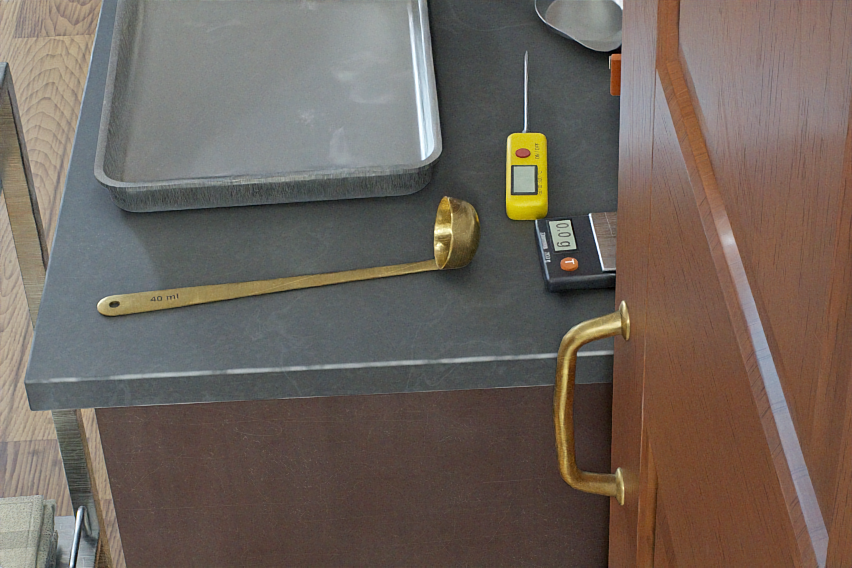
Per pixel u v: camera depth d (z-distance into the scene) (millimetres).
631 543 1125
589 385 1375
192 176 1538
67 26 3400
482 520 1457
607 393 1380
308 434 1396
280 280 1426
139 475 1417
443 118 1591
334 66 1659
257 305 1408
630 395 1081
